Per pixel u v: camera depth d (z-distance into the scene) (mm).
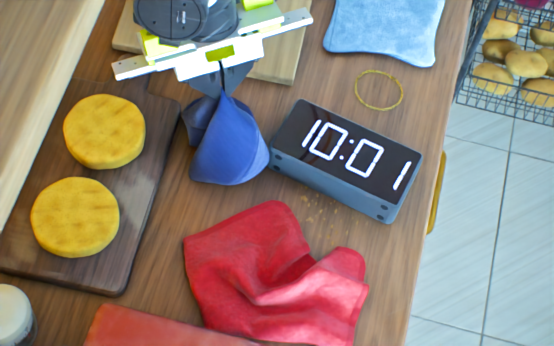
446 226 2064
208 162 1032
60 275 989
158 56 910
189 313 997
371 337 1000
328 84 1153
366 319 1009
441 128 1135
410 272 1040
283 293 979
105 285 987
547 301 1997
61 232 990
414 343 1928
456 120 2201
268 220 1052
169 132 1083
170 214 1051
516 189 2123
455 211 2084
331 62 1169
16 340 923
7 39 434
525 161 2161
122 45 1141
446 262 2022
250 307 997
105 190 1018
